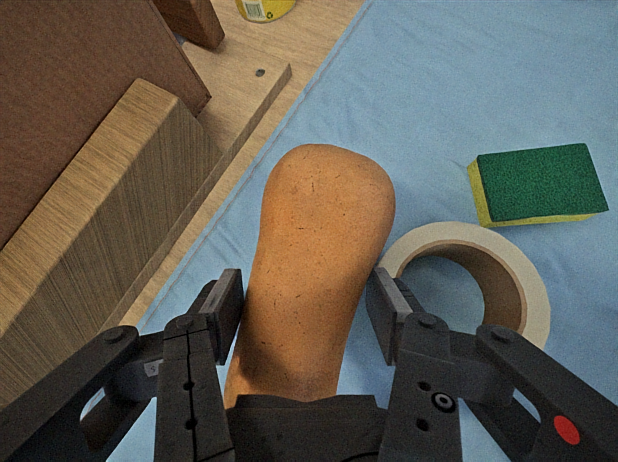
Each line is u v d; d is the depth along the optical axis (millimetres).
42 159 197
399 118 281
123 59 209
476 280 233
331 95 299
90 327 243
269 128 302
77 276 206
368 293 128
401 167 268
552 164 224
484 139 262
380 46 304
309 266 105
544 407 62
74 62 185
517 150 232
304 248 105
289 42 326
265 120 305
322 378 110
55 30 170
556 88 263
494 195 226
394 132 277
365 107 289
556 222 236
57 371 70
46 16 163
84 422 78
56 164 206
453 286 236
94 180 197
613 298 217
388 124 280
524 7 289
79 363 73
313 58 315
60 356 231
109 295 243
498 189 226
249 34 338
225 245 276
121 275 244
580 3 280
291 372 106
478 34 290
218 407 54
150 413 249
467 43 289
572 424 56
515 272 186
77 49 183
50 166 204
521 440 71
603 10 274
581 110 255
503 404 79
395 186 264
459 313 228
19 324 187
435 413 52
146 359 80
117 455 245
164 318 268
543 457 63
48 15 164
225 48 315
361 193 102
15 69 163
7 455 52
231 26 346
